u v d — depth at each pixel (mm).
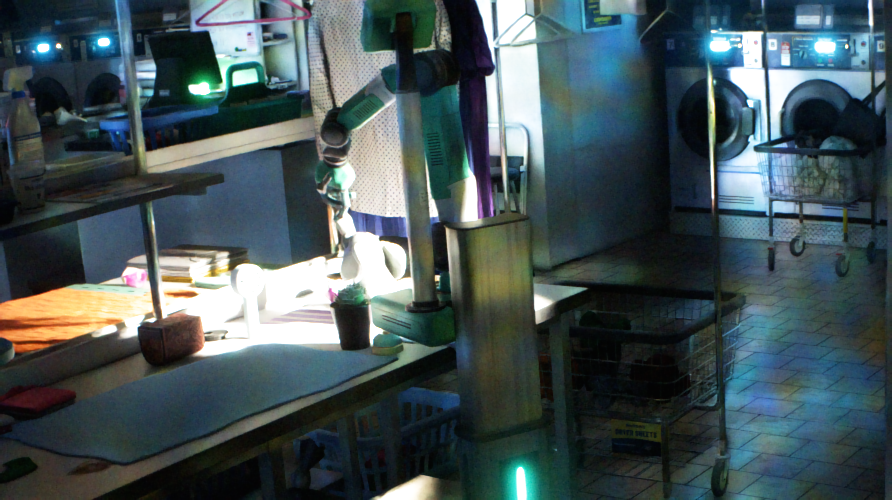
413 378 3542
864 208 8521
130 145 3893
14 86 3517
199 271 4506
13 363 3488
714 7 8873
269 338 3760
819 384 6120
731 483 5117
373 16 3031
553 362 4084
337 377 3346
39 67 11896
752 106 8676
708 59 4308
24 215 3169
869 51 8174
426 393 5500
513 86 8227
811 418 5713
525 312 3337
